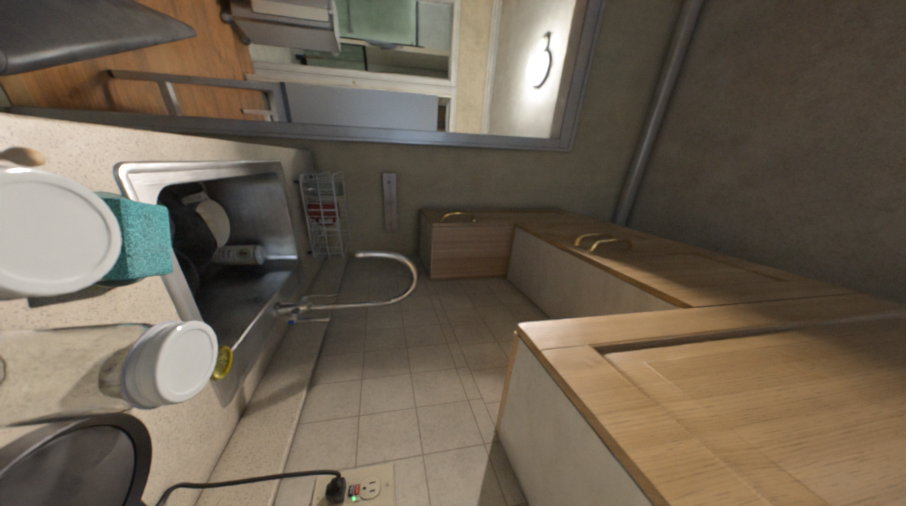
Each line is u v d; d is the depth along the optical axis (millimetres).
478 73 3540
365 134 1277
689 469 238
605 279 731
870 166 870
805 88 992
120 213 276
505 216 1357
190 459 416
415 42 5341
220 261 841
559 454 350
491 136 1391
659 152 1520
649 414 290
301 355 738
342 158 1314
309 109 1622
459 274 1280
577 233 1068
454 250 1219
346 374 694
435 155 1391
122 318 322
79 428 255
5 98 1008
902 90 810
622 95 1442
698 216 1350
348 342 814
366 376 690
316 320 719
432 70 5603
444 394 645
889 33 825
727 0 1194
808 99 986
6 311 224
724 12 1206
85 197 150
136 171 347
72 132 280
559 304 932
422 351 788
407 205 1475
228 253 840
